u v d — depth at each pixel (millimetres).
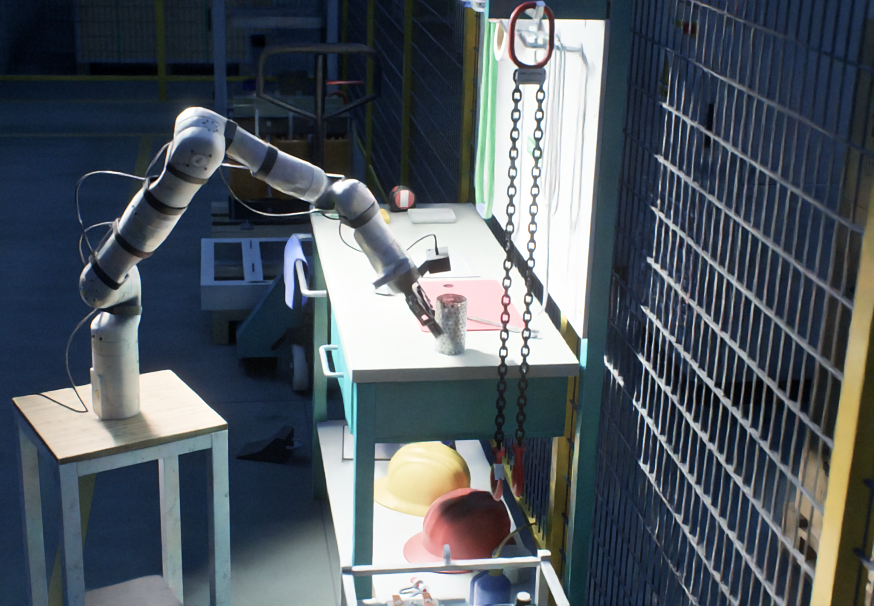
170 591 3088
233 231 6126
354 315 2955
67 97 9494
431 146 5183
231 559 3713
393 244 2675
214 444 2817
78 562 2732
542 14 2490
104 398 2798
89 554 3714
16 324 5332
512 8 2478
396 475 3483
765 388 2059
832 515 1787
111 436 2738
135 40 10246
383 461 3736
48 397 2897
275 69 10794
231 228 6167
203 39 10322
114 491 4060
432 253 2709
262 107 6066
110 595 3064
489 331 2890
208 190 7301
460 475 3469
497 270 3283
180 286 5820
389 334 2854
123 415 2816
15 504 3964
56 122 8737
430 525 3228
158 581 3126
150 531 3842
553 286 2941
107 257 2667
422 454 3484
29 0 11825
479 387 2768
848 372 1733
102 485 4093
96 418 2817
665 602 2548
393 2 6205
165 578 3219
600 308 2707
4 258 6098
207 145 2457
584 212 2679
